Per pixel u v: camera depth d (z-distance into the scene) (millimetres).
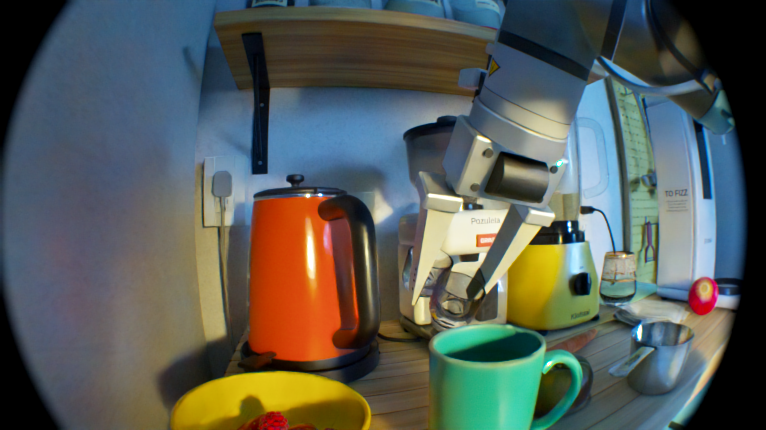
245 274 583
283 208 364
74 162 174
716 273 744
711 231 403
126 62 235
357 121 628
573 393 186
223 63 573
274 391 258
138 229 299
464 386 180
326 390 251
